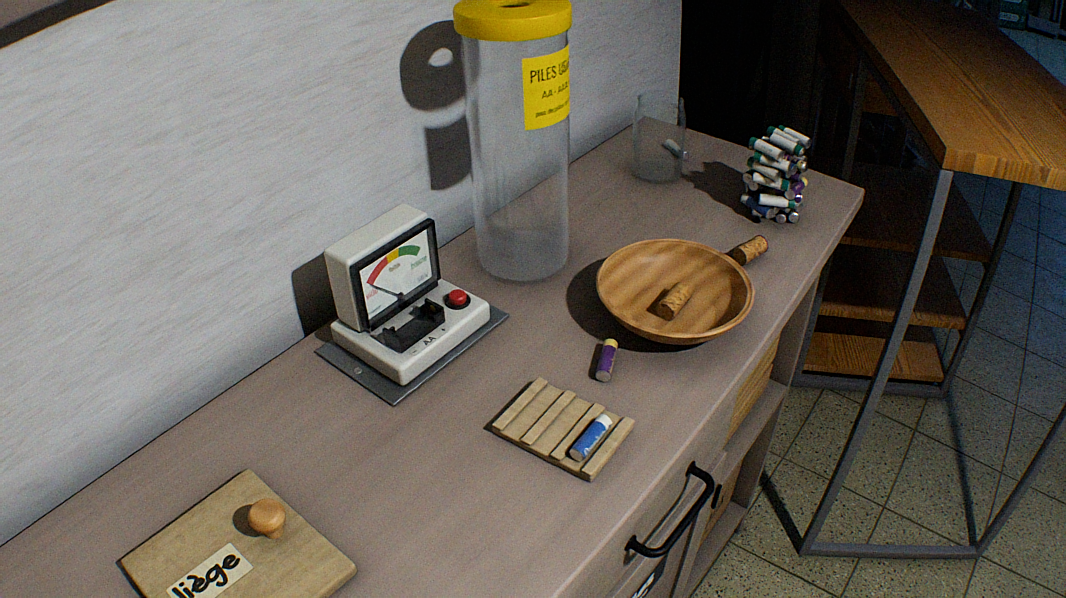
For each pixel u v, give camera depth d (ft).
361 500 1.952
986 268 4.774
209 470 2.064
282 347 2.588
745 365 2.250
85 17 1.604
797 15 6.412
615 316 2.349
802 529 4.777
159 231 2.033
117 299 1.996
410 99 2.619
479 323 2.466
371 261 2.242
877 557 4.422
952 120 2.938
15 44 1.482
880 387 3.569
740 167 3.316
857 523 4.719
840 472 4.024
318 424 2.200
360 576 1.748
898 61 3.622
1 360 1.743
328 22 2.212
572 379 2.276
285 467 2.064
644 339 2.396
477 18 2.125
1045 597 3.707
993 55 3.849
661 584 3.119
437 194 2.928
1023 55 3.917
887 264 5.917
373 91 2.471
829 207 2.980
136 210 1.947
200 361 2.321
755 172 2.802
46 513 2.001
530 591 1.679
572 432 2.046
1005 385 5.539
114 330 2.021
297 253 2.486
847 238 5.083
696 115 10.661
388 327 2.398
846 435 5.435
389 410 2.230
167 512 1.933
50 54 1.569
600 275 2.486
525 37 2.121
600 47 3.426
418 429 2.157
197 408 2.376
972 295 6.667
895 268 5.858
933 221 2.925
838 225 2.859
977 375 5.714
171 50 1.841
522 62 2.181
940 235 4.996
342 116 2.411
